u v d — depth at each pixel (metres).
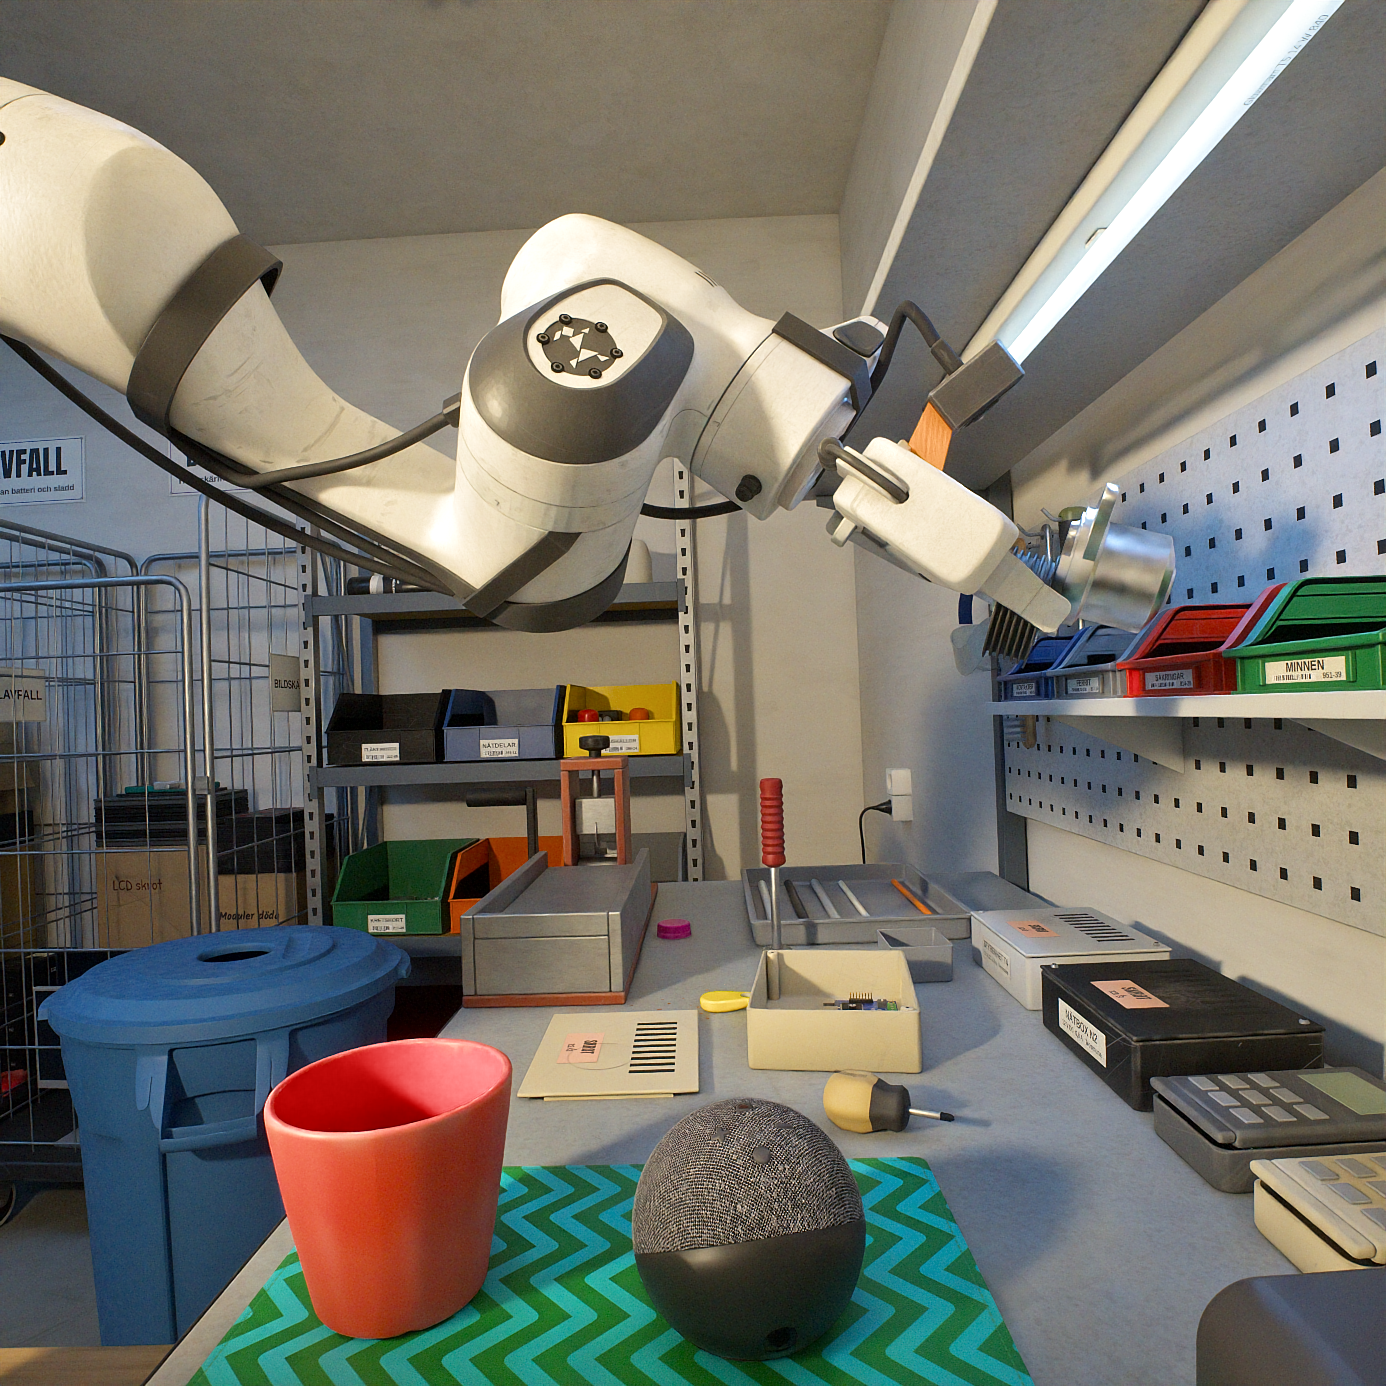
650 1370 0.336
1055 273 0.595
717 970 0.883
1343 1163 0.402
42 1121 2.100
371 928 2.277
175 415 0.419
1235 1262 0.388
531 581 0.444
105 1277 1.369
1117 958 0.727
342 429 0.464
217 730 2.734
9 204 0.341
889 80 1.939
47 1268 1.815
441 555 0.469
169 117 2.126
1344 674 0.380
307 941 1.672
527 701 2.665
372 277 2.742
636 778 2.700
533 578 0.436
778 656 2.694
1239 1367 0.128
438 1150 0.353
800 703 2.691
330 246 2.747
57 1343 1.582
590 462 0.373
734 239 2.716
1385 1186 0.380
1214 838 0.740
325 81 2.039
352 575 2.730
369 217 2.625
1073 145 0.487
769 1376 0.330
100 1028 1.304
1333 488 0.580
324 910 2.277
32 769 2.748
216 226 0.393
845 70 2.077
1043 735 1.125
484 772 2.255
